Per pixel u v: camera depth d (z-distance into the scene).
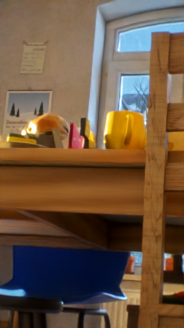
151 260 1.124
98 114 4.073
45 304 1.369
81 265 2.153
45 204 1.278
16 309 1.331
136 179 1.242
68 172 1.281
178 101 3.933
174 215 1.209
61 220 1.553
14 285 2.146
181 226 1.993
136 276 3.511
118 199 1.242
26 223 1.653
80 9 4.016
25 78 4.001
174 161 1.187
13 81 4.017
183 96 3.956
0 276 3.740
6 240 2.129
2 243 2.130
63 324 3.581
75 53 3.954
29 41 4.055
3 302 1.321
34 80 3.982
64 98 3.902
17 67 4.033
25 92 3.970
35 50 4.028
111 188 1.251
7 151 1.278
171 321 1.106
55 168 1.290
